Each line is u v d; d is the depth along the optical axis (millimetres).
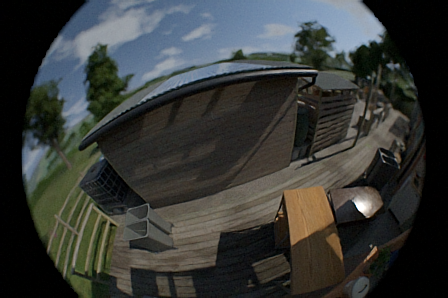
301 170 2468
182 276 1276
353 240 957
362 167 1862
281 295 823
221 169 2179
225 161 2093
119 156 1548
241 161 2178
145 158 1698
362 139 2518
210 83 1099
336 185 1873
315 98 1931
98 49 3854
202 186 2330
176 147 1730
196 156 1901
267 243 1537
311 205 980
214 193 2556
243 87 1452
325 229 744
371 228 874
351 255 796
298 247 726
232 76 1114
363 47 5097
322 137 2421
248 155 2134
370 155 1971
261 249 1485
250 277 1170
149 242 1265
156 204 2385
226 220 2022
